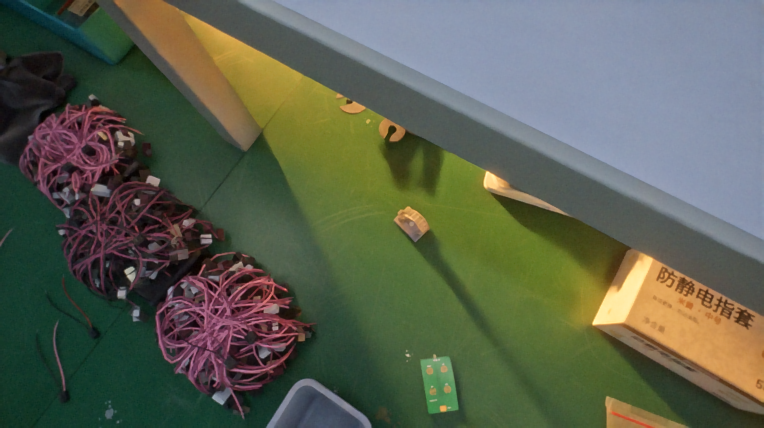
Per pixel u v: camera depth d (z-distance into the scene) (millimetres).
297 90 572
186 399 458
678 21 153
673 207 132
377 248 496
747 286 140
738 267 134
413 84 152
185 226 464
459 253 488
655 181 135
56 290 506
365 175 527
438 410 436
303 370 459
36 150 510
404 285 481
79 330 489
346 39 160
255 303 424
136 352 477
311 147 544
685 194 133
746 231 128
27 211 541
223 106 464
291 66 196
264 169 538
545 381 440
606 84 147
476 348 455
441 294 475
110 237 439
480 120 146
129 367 472
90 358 478
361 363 458
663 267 401
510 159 156
